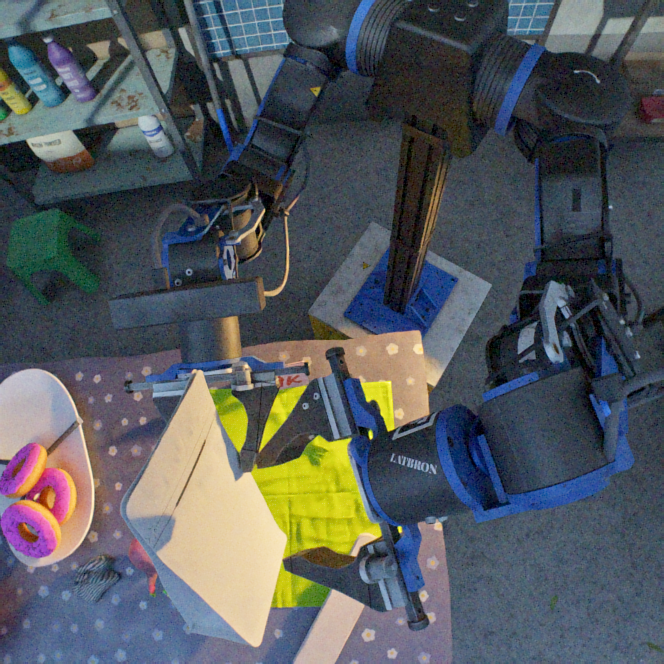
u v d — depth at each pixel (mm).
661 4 1408
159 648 641
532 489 183
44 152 1639
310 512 703
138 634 650
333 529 692
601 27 1490
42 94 1367
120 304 341
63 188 1749
